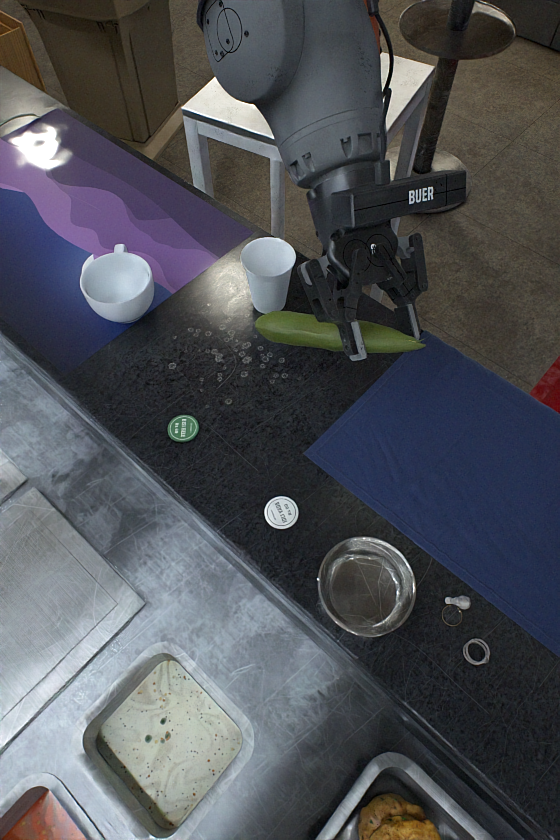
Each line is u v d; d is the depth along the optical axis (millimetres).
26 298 774
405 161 1291
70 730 639
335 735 636
